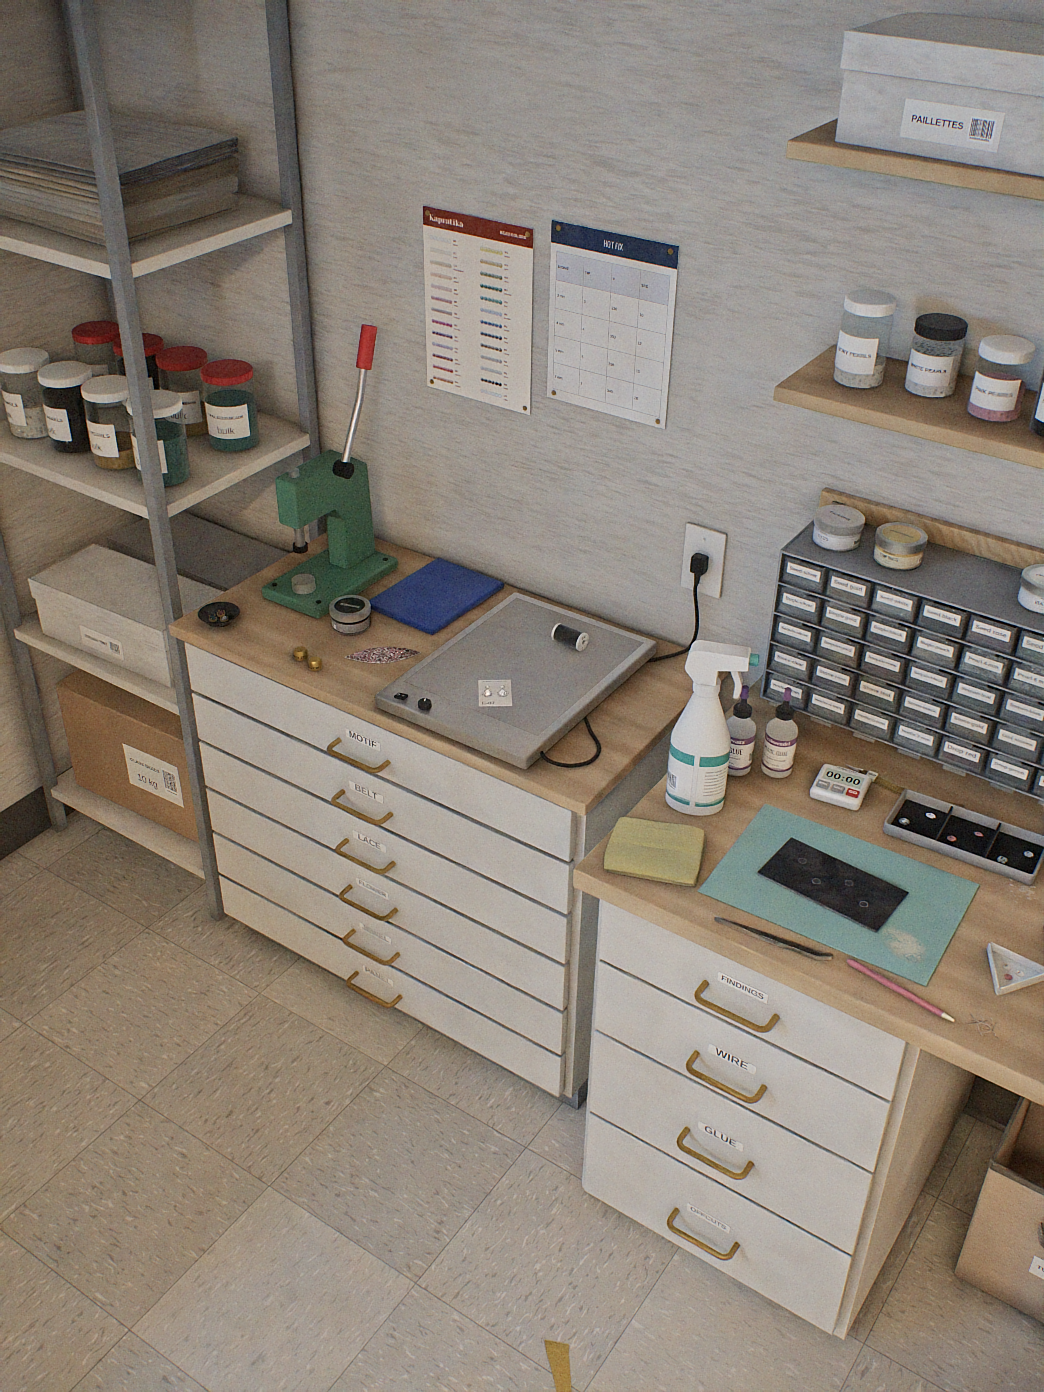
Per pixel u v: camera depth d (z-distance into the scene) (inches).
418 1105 95.55
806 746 79.95
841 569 74.01
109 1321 82.40
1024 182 56.92
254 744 92.79
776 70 69.84
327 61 85.24
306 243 93.18
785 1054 69.86
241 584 95.91
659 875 70.01
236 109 91.18
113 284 81.37
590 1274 85.23
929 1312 83.41
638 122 75.42
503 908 85.64
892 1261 86.17
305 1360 80.56
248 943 108.09
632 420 84.82
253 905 102.81
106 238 79.83
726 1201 78.44
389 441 97.42
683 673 87.43
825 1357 81.03
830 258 72.84
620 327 82.05
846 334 68.61
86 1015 101.90
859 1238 74.41
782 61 69.46
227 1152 92.24
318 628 91.34
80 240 84.68
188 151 85.15
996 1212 80.74
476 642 88.05
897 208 69.62
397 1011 102.53
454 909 89.07
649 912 69.38
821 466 78.90
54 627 105.26
